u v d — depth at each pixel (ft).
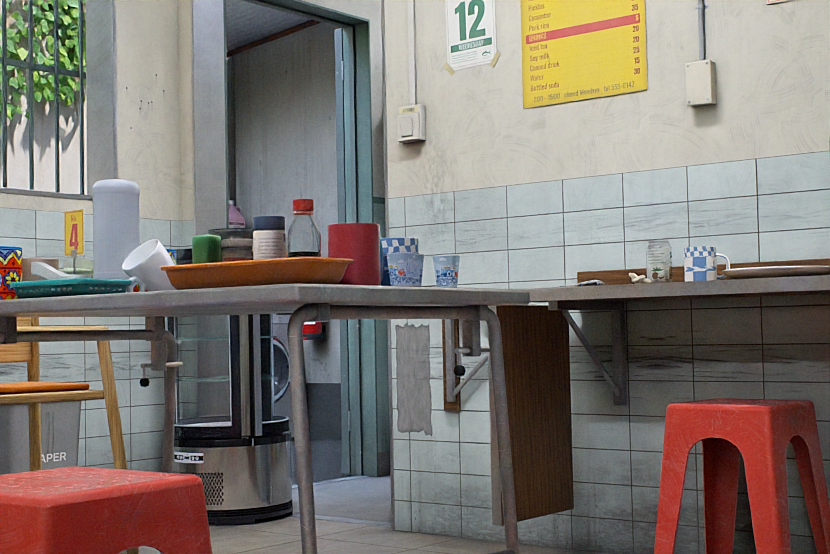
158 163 15.480
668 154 11.481
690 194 11.333
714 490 10.868
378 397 18.548
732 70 11.107
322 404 25.386
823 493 10.146
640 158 11.661
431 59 13.250
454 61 13.050
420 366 13.239
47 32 23.402
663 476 10.122
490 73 12.764
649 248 10.878
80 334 8.056
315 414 25.501
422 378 13.218
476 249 12.820
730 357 11.052
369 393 18.554
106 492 5.118
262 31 25.896
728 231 11.093
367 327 18.611
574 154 12.112
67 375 14.290
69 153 23.791
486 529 12.655
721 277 10.398
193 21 15.636
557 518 12.131
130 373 14.992
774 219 10.829
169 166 15.616
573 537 12.013
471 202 12.874
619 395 11.633
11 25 22.924
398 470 13.394
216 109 15.869
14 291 7.307
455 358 12.897
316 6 17.865
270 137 26.517
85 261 7.873
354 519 14.194
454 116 13.040
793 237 10.718
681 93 11.414
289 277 5.931
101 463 14.601
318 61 25.693
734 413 9.778
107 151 15.008
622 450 11.704
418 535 13.040
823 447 10.510
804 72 10.693
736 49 11.088
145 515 5.263
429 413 13.147
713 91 11.143
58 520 4.903
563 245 12.165
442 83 13.150
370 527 13.645
